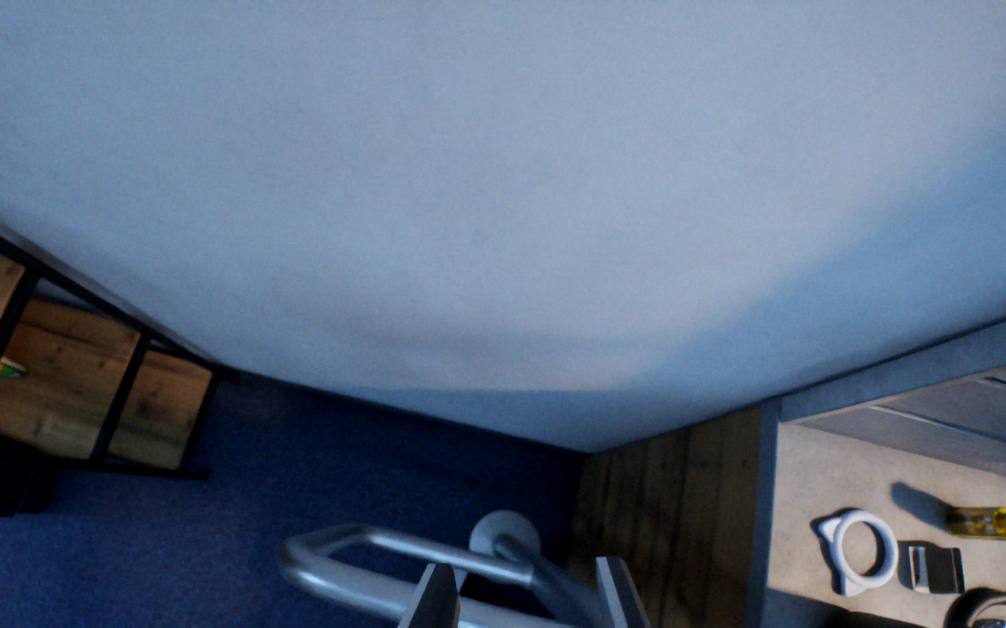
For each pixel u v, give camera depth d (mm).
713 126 203
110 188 415
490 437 1282
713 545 546
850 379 384
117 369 904
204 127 299
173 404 1212
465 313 505
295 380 1236
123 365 905
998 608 402
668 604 615
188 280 632
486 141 255
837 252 255
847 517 432
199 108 281
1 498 1116
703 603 533
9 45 250
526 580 684
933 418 357
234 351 1059
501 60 202
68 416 881
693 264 312
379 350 738
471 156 269
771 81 173
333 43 214
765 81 174
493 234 344
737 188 235
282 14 203
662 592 641
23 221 555
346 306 578
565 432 994
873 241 236
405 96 237
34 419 883
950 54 136
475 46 198
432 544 712
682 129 210
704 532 573
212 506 1267
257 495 1270
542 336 511
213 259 533
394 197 330
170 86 265
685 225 276
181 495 1280
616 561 133
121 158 359
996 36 126
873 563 427
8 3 217
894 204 208
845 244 247
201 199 398
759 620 424
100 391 892
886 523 428
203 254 525
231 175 350
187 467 1180
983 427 343
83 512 1280
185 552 1235
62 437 869
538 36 186
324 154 300
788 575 430
